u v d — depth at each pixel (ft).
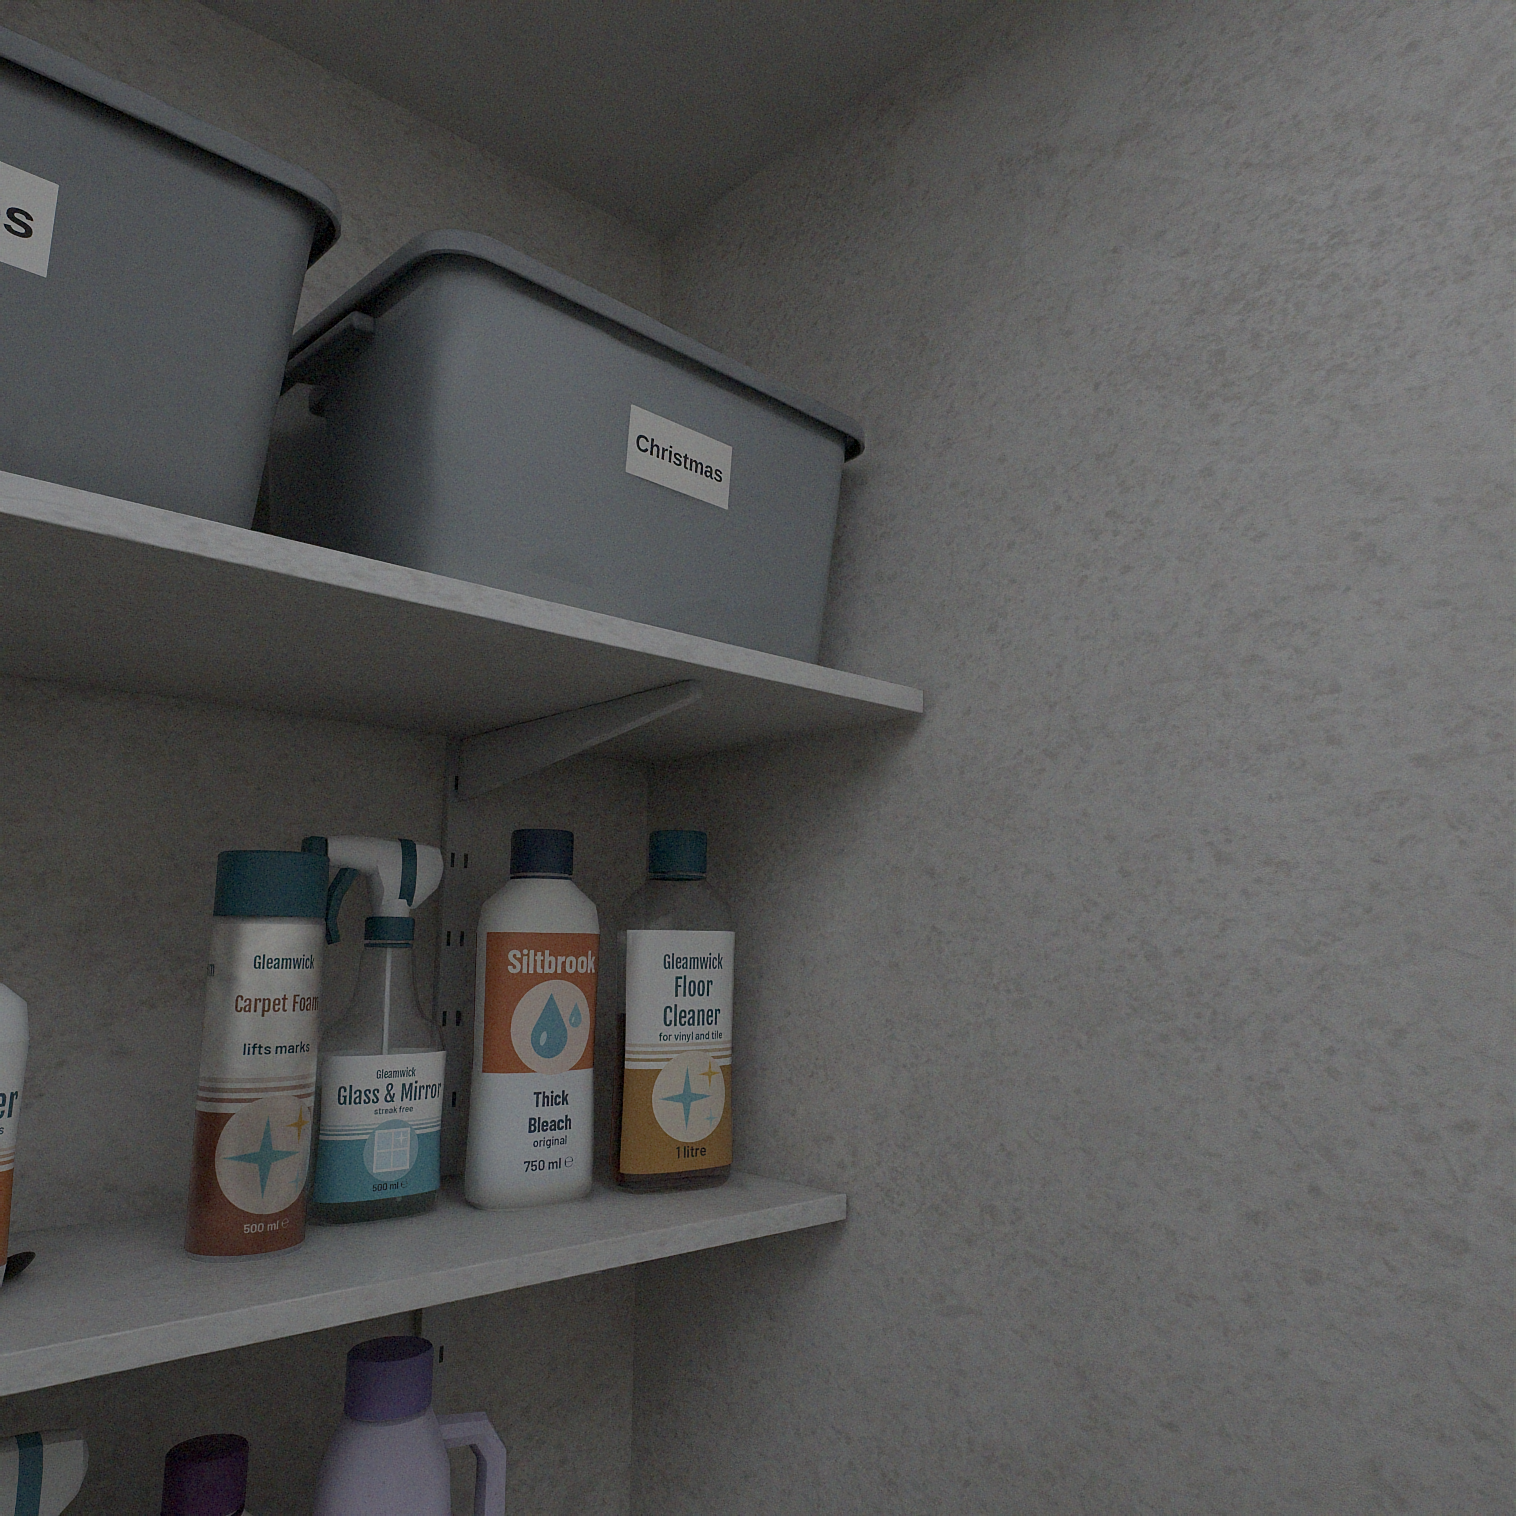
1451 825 2.022
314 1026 2.370
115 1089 2.625
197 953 2.772
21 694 2.587
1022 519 2.768
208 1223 2.215
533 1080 2.720
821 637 3.222
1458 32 2.166
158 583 1.895
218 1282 2.077
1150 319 2.576
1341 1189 2.084
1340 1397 2.046
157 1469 2.597
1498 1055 1.931
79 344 1.811
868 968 2.958
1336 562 2.218
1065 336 2.738
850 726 3.046
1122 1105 2.410
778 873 3.239
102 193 1.838
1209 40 2.548
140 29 2.922
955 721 2.845
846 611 3.163
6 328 1.744
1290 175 2.375
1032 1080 2.572
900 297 3.150
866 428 3.187
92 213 1.828
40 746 2.601
